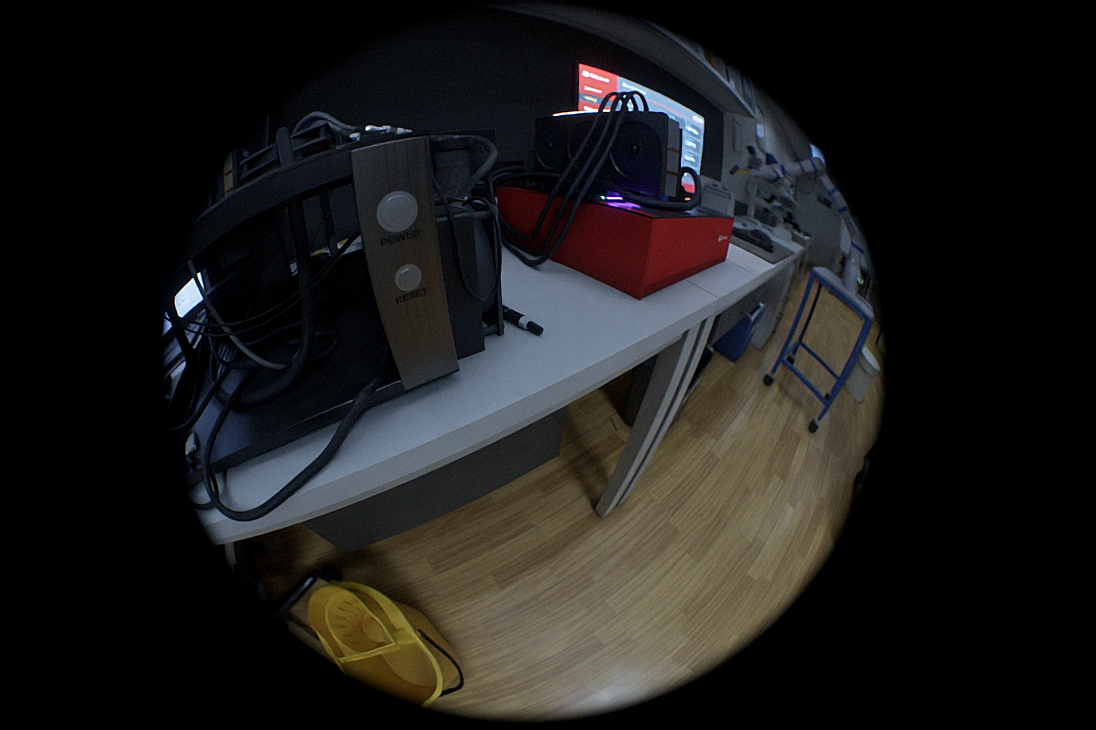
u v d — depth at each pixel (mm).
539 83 676
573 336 274
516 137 788
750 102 846
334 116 442
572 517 820
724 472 879
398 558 685
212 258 259
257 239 224
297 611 415
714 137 1262
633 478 706
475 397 215
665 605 542
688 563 638
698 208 420
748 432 1008
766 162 1902
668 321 297
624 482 646
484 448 467
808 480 733
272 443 149
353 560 648
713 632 407
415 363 190
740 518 715
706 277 413
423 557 700
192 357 194
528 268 407
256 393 174
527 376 232
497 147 761
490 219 207
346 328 270
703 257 407
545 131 409
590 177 310
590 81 521
